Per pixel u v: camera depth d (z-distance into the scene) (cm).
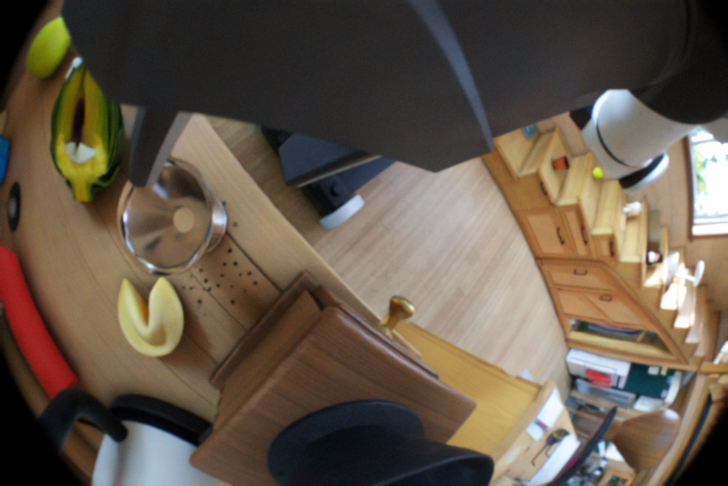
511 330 161.3
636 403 115.2
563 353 210.3
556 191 130.0
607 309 135.7
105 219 11.6
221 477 5.8
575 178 129.9
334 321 9.1
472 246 144.8
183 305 14.5
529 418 38.9
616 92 11.1
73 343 7.8
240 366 14.3
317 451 6.7
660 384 94.0
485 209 151.2
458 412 11.6
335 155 8.9
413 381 10.4
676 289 77.7
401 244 124.6
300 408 8.2
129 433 6.4
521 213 158.0
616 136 12.8
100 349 9.7
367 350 9.6
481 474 6.4
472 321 143.4
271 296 17.5
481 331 147.0
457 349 80.4
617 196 112.9
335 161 8.9
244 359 14.9
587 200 116.5
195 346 14.5
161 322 11.4
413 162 6.4
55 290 7.5
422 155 6.0
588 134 18.2
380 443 6.6
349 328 9.3
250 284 16.9
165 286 13.3
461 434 48.0
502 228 157.8
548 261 163.0
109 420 5.3
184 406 12.9
